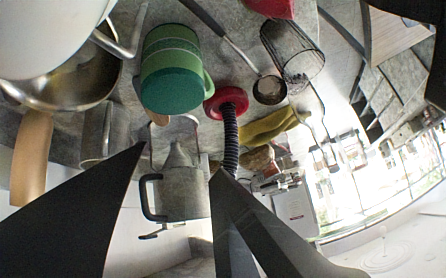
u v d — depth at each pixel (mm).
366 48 375
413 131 1024
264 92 376
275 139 719
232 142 350
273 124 529
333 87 1989
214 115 420
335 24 508
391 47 325
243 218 54
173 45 185
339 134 4070
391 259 1488
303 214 2582
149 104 201
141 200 282
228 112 378
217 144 649
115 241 408
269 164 760
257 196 1970
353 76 1803
